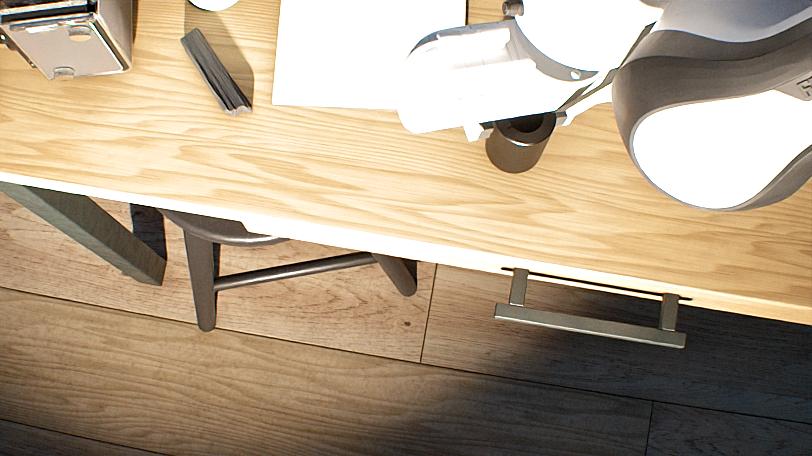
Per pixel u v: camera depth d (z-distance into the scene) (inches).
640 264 29.85
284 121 30.76
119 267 54.05
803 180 17.11
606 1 20.49
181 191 30.31
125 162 30.51
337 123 30.74
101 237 46.48
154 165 30.48
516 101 25.59
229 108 30.42
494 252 29.93
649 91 17.23
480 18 31.44
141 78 31.06
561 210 30.19
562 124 28.74
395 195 30.28
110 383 58.42
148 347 58.86
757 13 16.98
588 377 58.50
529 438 57.78
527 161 29.16
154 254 56.39
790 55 15.12
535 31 22.37
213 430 57.88
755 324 59.09
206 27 31.40
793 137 16.12
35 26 26.45
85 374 58.52
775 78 15.46
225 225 42.23
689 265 29.84
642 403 58.16
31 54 28.69
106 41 28.58
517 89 25.14
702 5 17.53
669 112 17.05
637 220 30.12
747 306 32.33
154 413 58.07
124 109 30.85
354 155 30.53
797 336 58.93
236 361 58.70
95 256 59.97
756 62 15.63
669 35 17.36
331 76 30.72
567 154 30.54
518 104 25.79
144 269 54.81
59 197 40.19
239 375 58.53
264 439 57.78
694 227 30.08
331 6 31.19
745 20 16.78
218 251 60.02
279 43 30.94
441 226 30.09
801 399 58.16
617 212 30.17
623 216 30.15
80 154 30.56
